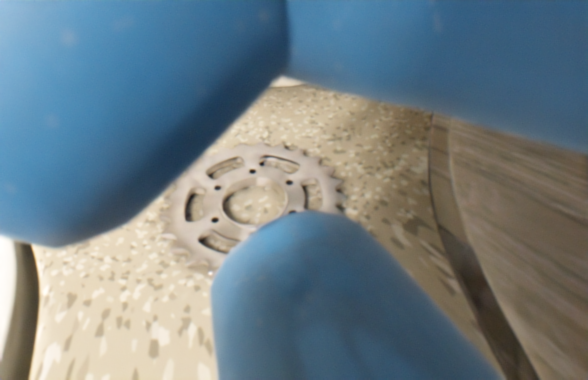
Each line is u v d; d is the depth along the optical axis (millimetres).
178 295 92
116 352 85
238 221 120
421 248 95
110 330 88
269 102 189
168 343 84
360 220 102
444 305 88
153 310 90
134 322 88
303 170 132
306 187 128
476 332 86
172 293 93
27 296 138
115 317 90
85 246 119
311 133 158
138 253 114
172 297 92
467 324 87
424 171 114
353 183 120
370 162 127
